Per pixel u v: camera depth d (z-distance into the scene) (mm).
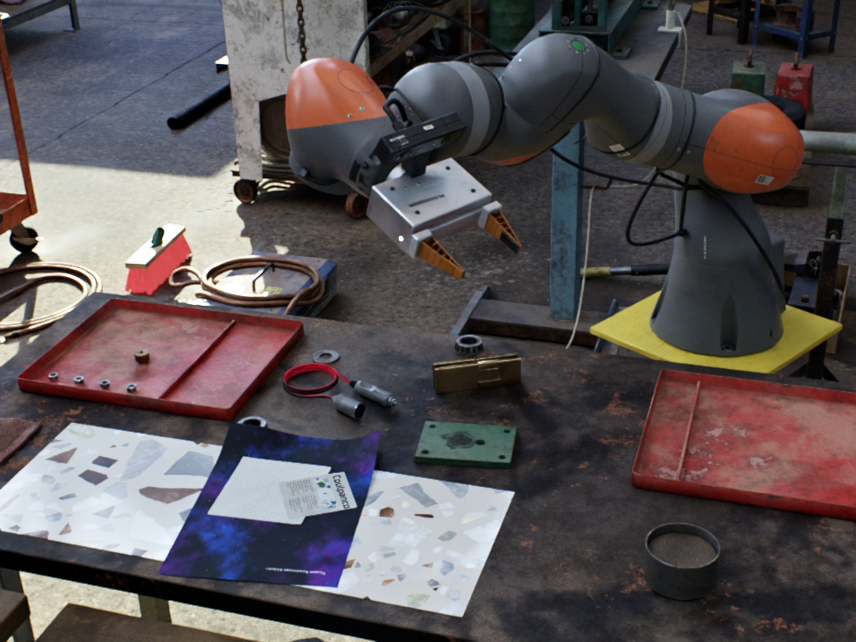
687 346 2173
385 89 1677
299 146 1577
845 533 1418
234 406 1677
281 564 1394
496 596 1337
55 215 4636
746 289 2132
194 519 1476
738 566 1371
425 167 1519
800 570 1362
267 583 1367
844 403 1664
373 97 1560
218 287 3637
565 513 1467
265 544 1428
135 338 1896
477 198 1514
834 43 6320
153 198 4765
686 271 2158
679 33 3288
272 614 1349
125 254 4291
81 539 1448
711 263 2120
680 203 2153
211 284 3654
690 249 2140
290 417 1680
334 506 1490
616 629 1285
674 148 1955
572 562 1385
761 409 1660
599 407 1680
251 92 4409
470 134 1693
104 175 5011
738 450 1573
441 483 1529
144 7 7717
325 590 1353
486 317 3665
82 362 1832
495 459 1556
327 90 1547
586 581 1355
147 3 7816
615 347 3578
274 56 4317
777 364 2129
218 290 3624
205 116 5678
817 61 6200
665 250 4192
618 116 1870
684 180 2080
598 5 3038
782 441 1589
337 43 4222
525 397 1709
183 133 5466
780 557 1383
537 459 1571
